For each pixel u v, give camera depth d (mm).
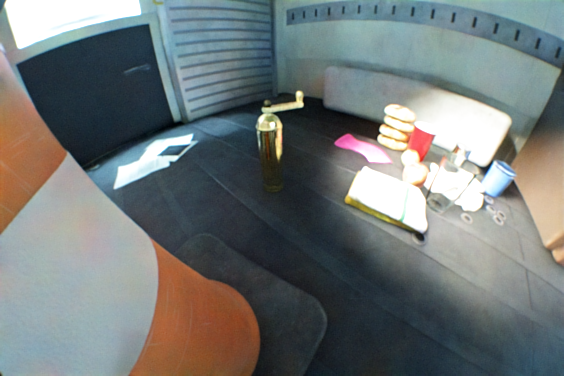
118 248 52
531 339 99
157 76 675
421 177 369
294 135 650
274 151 335
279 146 336
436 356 144
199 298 103
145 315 52
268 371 144
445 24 447
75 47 323
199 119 870
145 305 54
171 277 83
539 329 102
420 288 224
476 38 393
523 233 262
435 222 325
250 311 195
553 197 221
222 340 108
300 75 1200
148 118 746
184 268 112
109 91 533
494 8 263
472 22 361
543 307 124
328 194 397
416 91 570
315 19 839
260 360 153
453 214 339
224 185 425
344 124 758
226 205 374
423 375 130
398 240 299
